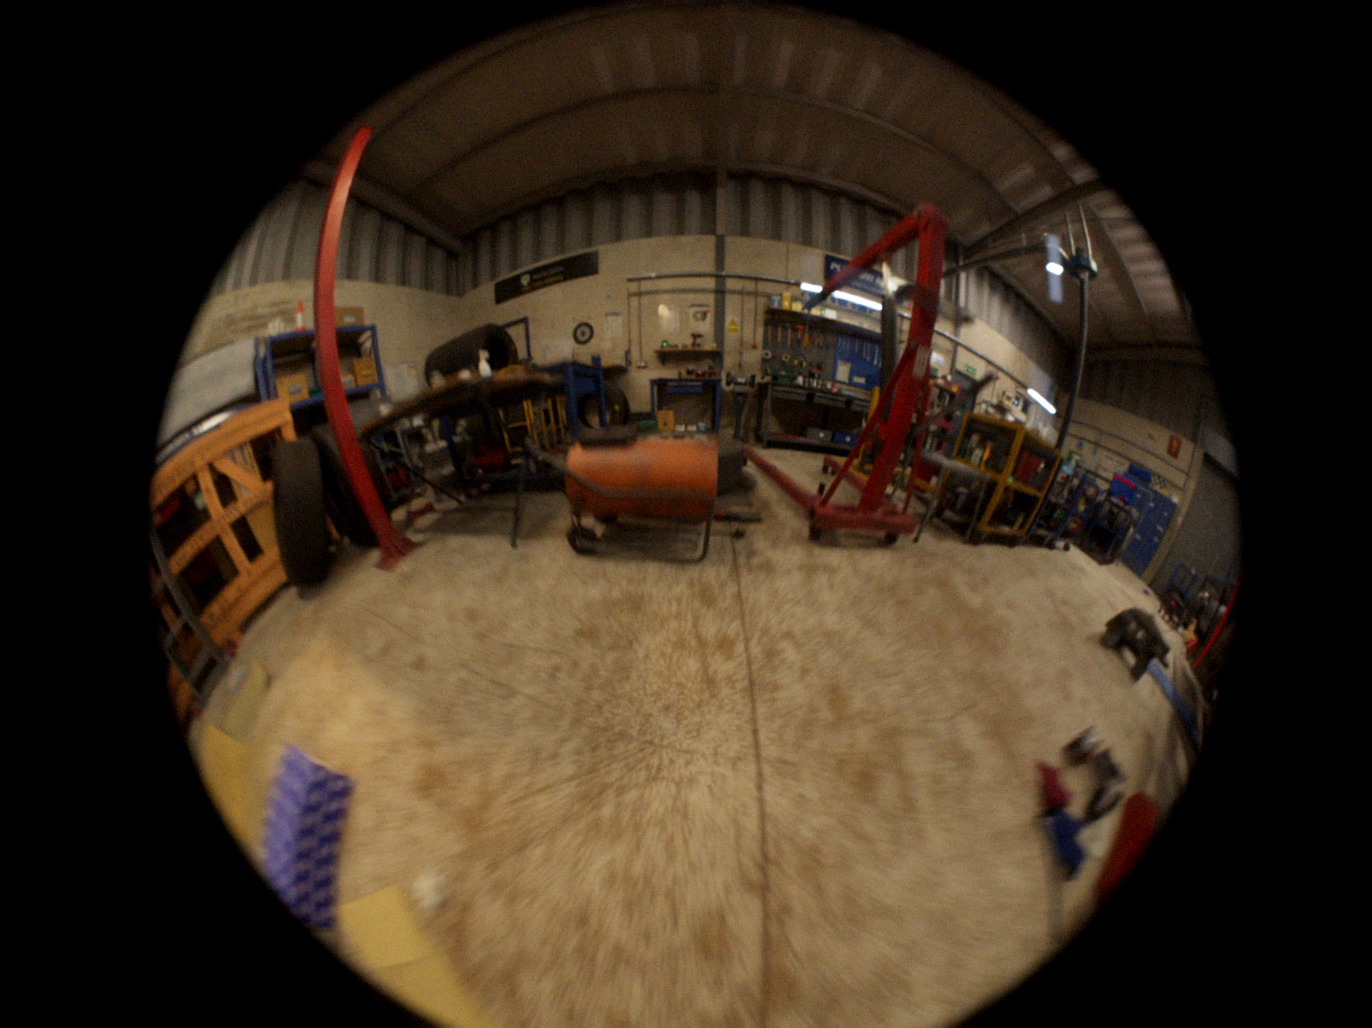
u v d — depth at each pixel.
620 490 0.821
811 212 1.530
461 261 1.625
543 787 0.309
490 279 2.059
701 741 0.431
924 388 0.631
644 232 1.940
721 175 1.190
